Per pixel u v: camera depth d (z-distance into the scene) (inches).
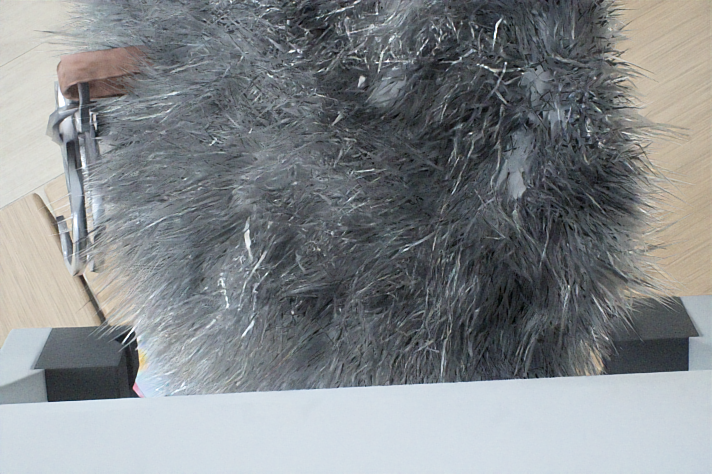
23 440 6.31
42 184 69.97
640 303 8.43
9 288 27.05
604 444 6.02
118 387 8.05
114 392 8.05
